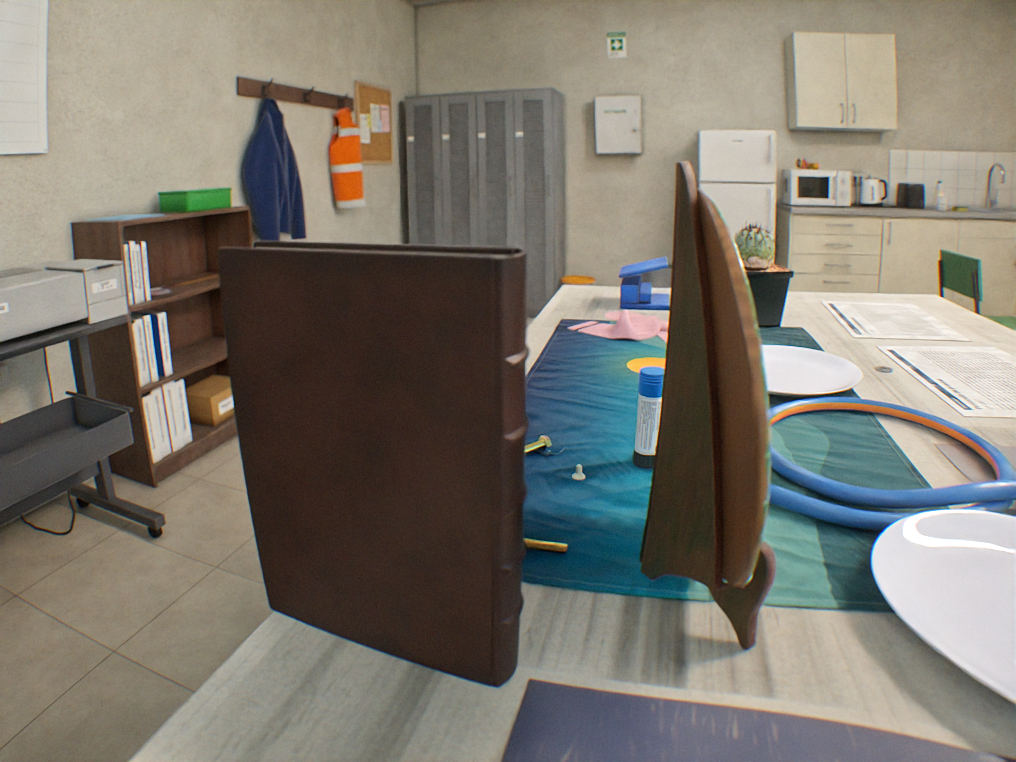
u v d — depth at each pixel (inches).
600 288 54.90
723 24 174.00
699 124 181.40
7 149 71.35
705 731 9.39
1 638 49.23
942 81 151.72
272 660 12.03
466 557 11.02
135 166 95.62
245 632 55.00
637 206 191.82
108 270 68.06
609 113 185.26
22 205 74.75
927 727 8.94
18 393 73.77
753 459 9.73
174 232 104.53
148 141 98.14
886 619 11.62
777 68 170.17
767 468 9.42
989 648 10.09
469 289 10.24
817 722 9.21
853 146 164.98
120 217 86.43
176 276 105.25
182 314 106.80
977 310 86.47
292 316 11.85
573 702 10.56
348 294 11.24
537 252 185.96
